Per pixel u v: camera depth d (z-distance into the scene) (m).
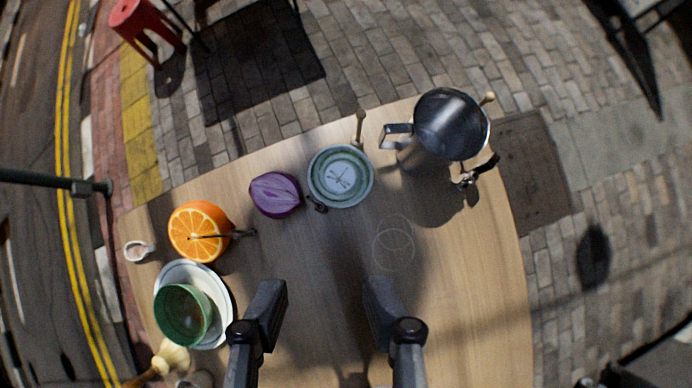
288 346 0.365
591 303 0.701
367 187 0.313
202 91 1.272
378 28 1.003
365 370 0.332
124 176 1.436
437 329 0.304
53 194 1.728
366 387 0.330
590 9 0.601
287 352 0.365
